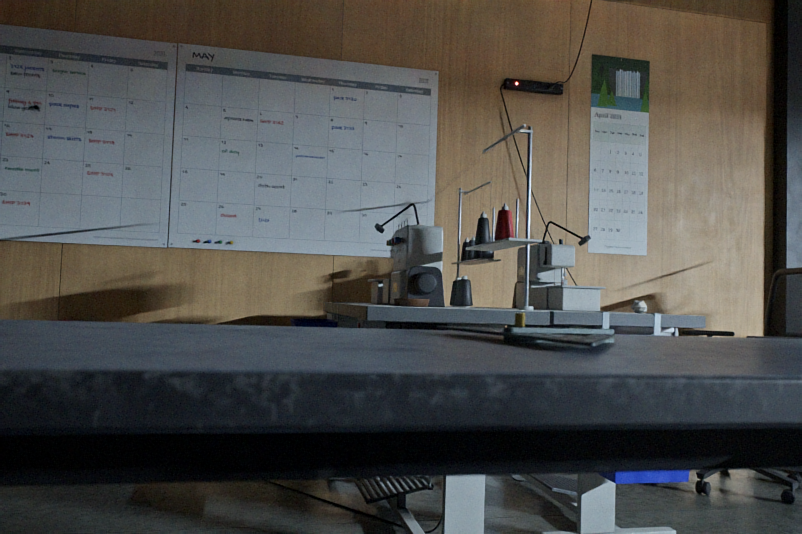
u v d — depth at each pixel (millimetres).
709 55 3717
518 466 412
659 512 2536
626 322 2085
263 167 3163
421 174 3327
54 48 2987
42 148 2960
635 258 3569
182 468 370
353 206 3247
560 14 3533
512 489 2784
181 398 312
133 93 3051
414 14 3361
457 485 1914
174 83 3092
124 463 364
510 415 347
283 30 3217
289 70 3208
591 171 3531
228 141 3133
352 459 390
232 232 3120
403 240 2226
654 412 364
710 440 441
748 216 3729
